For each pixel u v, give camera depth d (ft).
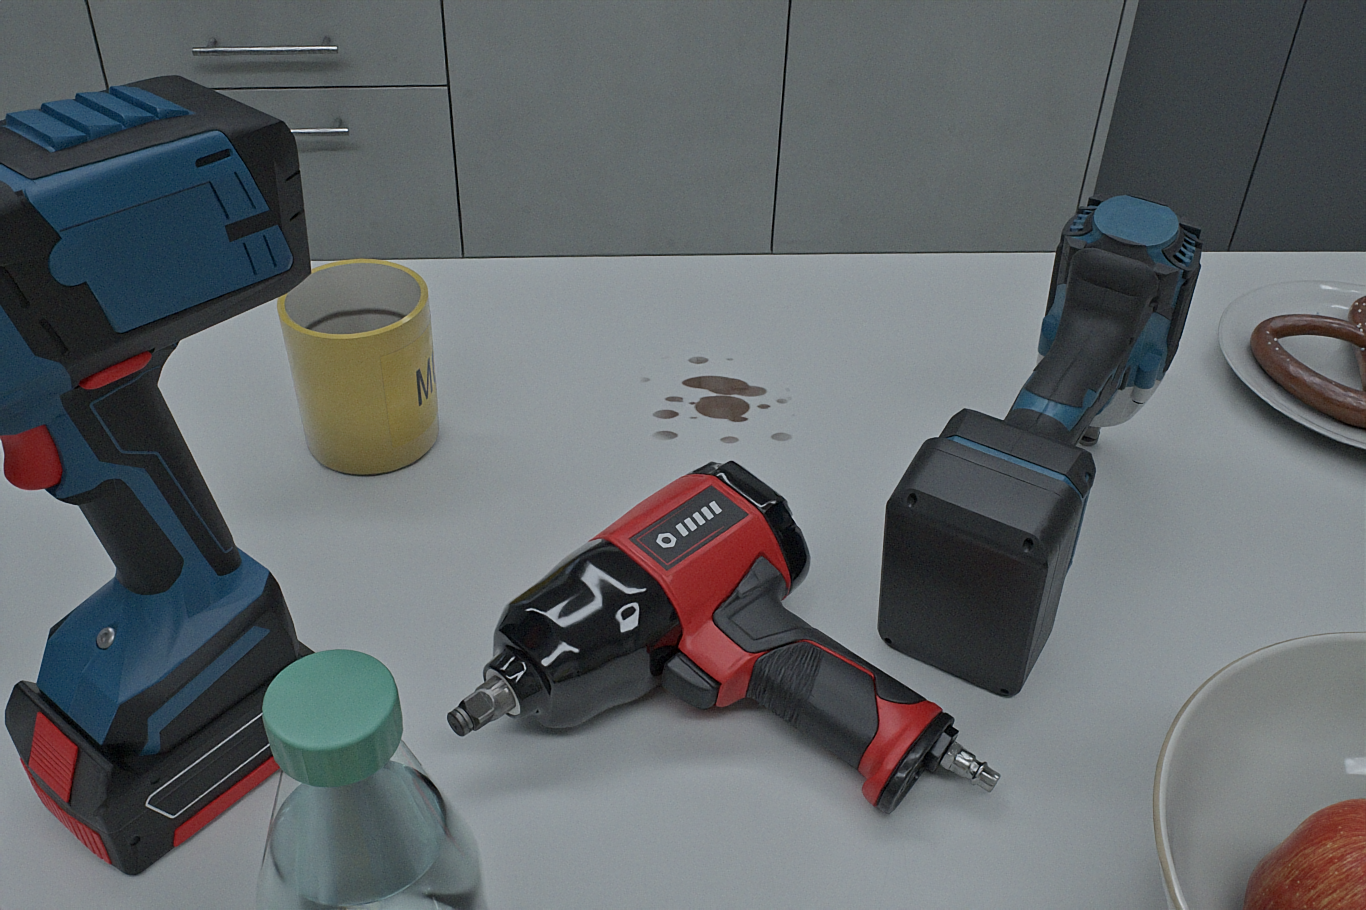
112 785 1.631
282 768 1.047
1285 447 2.532
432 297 2.879
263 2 5.894
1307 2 6.814
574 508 2.342
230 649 1.705
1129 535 2.320
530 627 1.840
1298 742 1.782
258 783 1.843
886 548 1.915
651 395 2.613
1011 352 2.765
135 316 1.385
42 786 1.721
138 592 1.658
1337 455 2.516
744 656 1.890
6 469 1.463
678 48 6.163
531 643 1.831
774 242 6.857
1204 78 7.056
